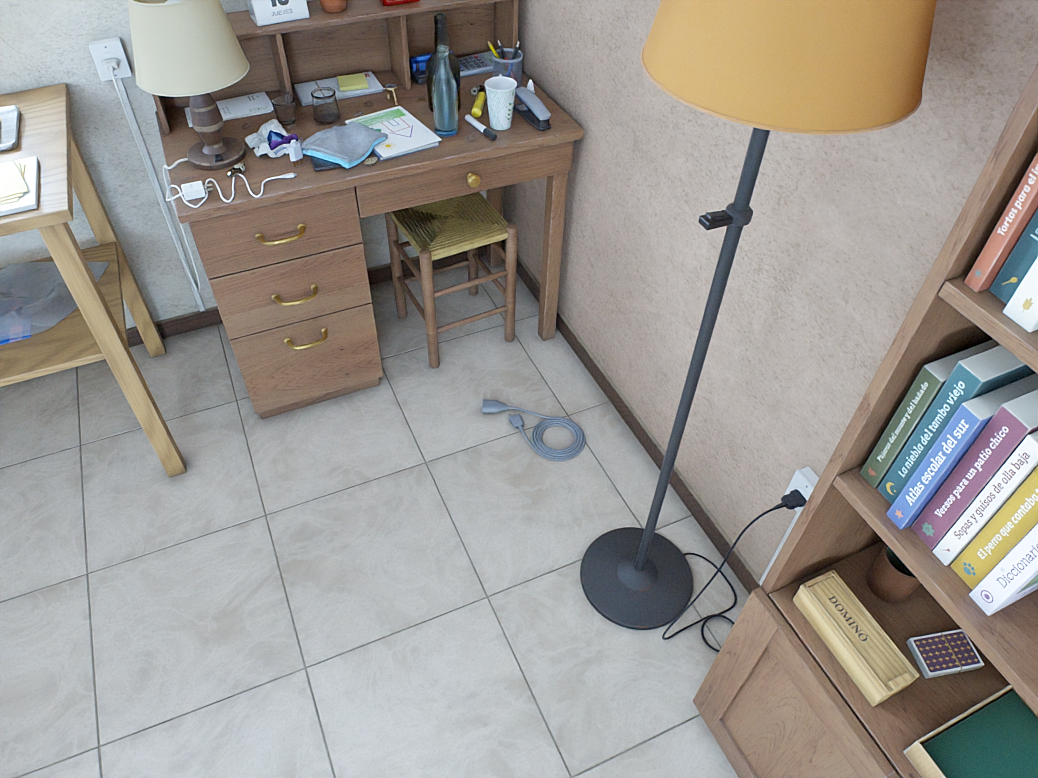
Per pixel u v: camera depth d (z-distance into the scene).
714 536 1.865
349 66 2.026
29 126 1.610
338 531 1.896
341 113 1.895
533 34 2.000
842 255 1.205
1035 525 0.733
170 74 1.481
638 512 1.951
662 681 1.638
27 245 2.005
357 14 1.809
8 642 1.668
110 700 1.584
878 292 1.157
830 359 1.303
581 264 2.149
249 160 1.724
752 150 0.969
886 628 1.138
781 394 1.461
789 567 1.131
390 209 1.801
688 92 0.817
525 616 1.742
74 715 1.559
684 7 0.798
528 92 1.862
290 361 1.997
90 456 2.049
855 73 0.747
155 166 2.008
